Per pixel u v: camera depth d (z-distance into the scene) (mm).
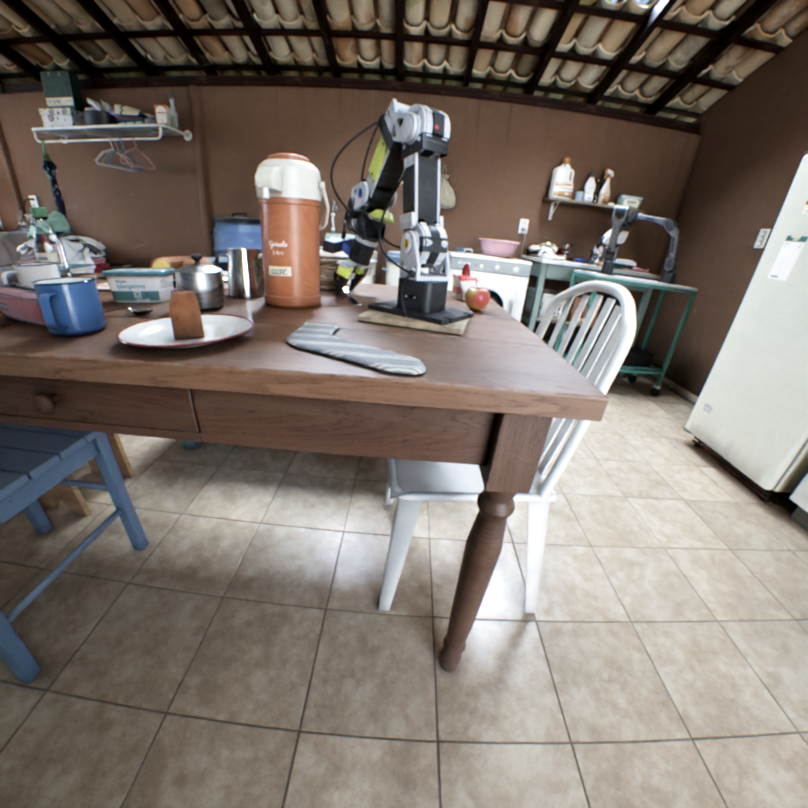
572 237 2943
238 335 473
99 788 549
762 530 1321
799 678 800
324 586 1003
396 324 636
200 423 508
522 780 625
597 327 774
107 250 3067
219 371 410
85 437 799
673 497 1493
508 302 2622
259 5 1980
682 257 2743
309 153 2699
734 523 1353
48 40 2075
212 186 2818
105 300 722
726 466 1703
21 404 499
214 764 608
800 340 1305
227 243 2607
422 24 2094
